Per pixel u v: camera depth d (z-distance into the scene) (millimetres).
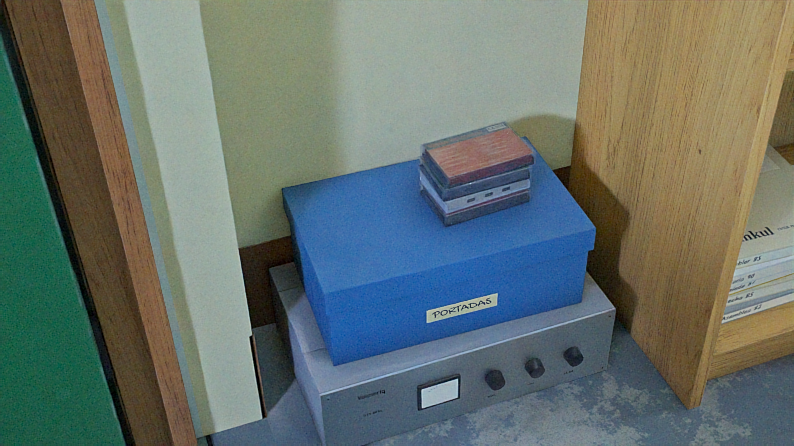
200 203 985
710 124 1013
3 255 870
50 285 907
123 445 1063
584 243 1119
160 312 1019
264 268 1262
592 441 1166
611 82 1183
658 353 1234
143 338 1047
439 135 1235
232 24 1050
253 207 1201
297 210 1146
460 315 1132
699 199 1065
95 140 890
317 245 1098
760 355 1239
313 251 1091
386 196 1162
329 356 1129
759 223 1176
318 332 1158
